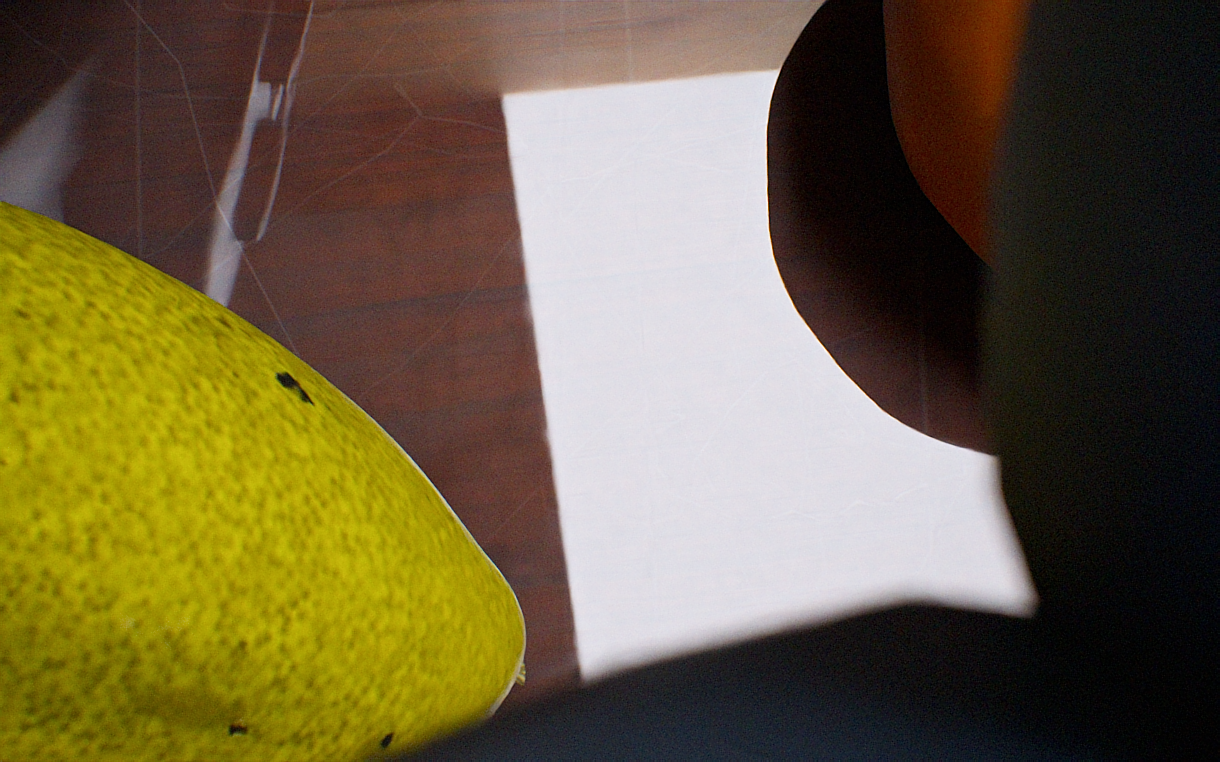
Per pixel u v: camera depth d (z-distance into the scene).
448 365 0.282
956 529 0.287
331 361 0.280
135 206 0.281
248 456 0.227
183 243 0.281
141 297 0.229
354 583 0.234
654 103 0.292
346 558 0.234
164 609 0.220
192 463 0.223
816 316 0.290
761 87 0.294
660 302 0.287
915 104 0.266
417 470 0.252
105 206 0.280
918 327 0.291
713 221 0.290
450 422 0.281
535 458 0.282
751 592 0.282
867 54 0.297
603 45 0.292
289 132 0.285
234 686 0.226
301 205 0.283
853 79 0.296
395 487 0.244
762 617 0.282
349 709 0.236
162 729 0.224
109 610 0.217
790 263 0.290
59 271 0.224
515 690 0.276
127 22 0.285
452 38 0.290
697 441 0.285
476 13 0.291
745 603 0.282
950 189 0.267
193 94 0.284
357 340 0.281
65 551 0.214
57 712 0.218
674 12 0.294
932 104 0.263
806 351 0.289
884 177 0.294
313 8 0.288
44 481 0.213
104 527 0.216
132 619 0.218
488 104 0.289
